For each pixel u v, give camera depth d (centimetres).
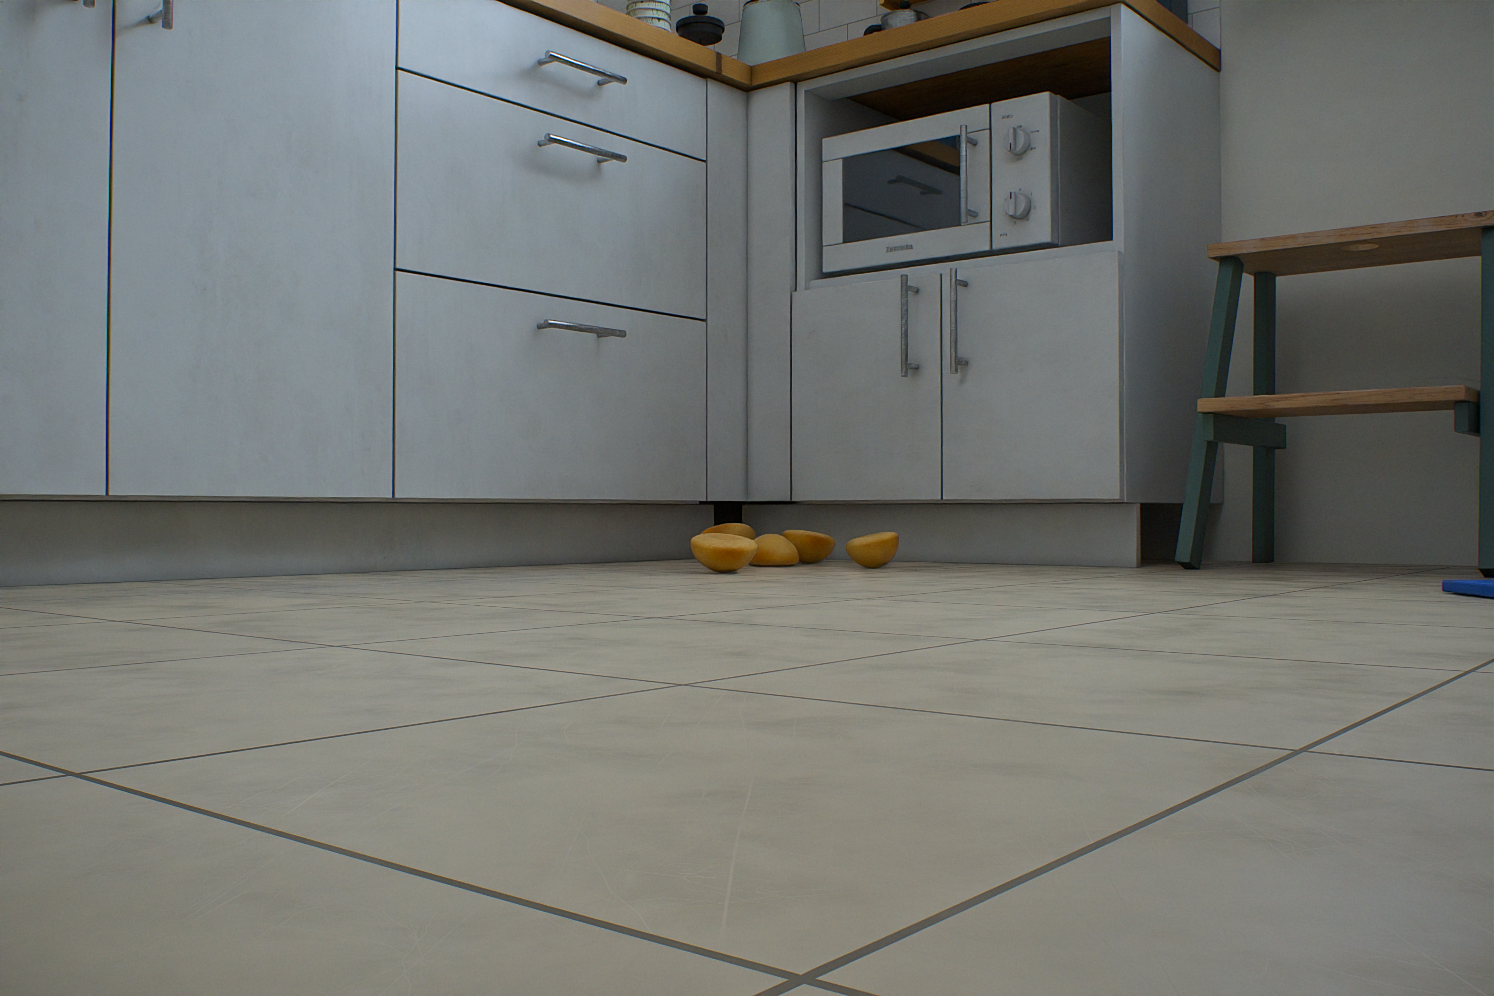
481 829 36.4
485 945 26.6
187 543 168.5
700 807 39.2
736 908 29.2
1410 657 78.4
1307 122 225.0
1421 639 89.3
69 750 47.9
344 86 179.0
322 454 176.1
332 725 54.0
